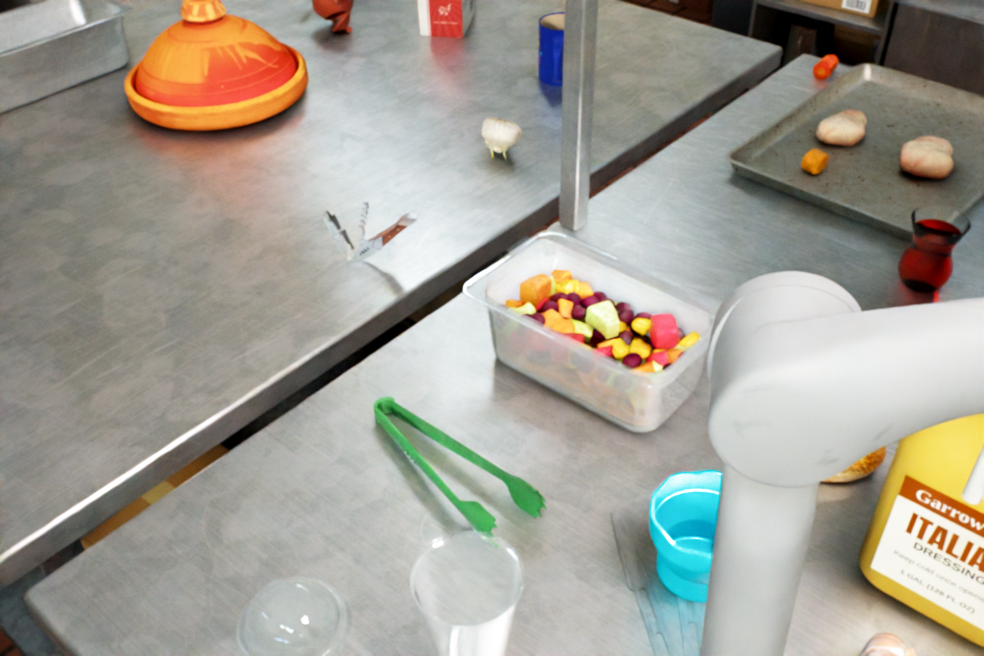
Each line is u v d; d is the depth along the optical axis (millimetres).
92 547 910
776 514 445
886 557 824
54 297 1213
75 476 980
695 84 1666
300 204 1377
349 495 957
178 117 1508
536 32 1848
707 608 513
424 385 1080
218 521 933
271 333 1154
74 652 825
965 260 1256
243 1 1987
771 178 1381
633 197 1383
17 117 1595
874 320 369
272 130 1551
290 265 1262
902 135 1515
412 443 1011
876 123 1547
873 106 1593
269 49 1572
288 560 896
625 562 890
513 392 1070
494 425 1030
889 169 1434
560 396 1064
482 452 1000
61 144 1522
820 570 882
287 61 1600
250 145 1513
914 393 360
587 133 1234
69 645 830
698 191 1394
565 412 1045
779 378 367
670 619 844
